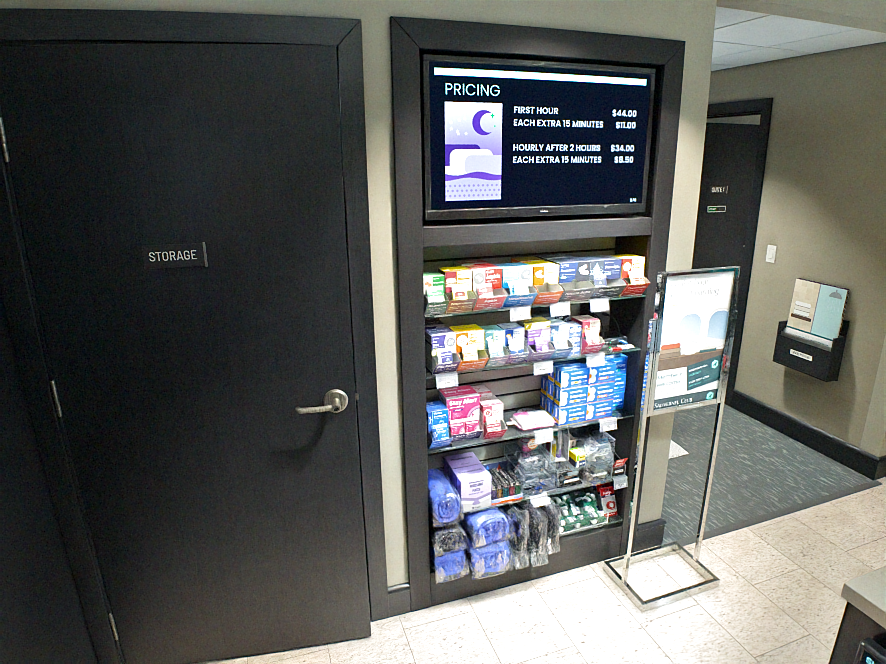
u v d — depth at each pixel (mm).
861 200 3122
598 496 2626
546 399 2409
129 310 1654
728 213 5068
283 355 1796
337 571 2066
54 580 1670
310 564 2033
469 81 1834
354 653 2117
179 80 1515
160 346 1704
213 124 1565
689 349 2165
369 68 1715
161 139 1546
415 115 1782
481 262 2153
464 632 2215
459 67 1811
